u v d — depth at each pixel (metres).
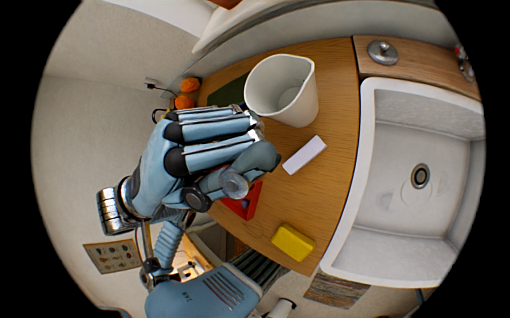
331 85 0.215
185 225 0.319
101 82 0.412
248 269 0.359
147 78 0.519
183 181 0.072
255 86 0.205
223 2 0.175
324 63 0.220
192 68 0.430
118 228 0.082
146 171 0.070
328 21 0.158
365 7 0.087
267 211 0.292
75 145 0.303
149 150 0.075
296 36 0.231
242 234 0.339
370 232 0.271
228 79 0.412
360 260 0.174
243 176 0.064
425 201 0.165
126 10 0.090
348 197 0.188
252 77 0.191
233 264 0.376
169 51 0.330
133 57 0.302
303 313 0.778
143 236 0.096
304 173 0.245
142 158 0.084
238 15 0.184
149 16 0.147
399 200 0.238
